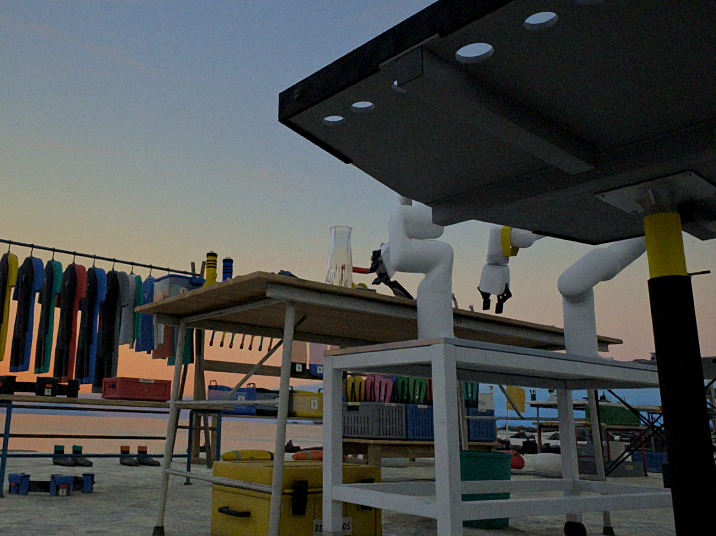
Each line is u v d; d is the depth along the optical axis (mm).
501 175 910
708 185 909
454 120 753
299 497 1825
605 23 566
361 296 1816
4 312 4587
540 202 1011
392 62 638
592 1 544
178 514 2544
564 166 797
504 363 1565
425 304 1759
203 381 5300
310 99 723
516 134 716
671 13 549
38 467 4551
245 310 2113
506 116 684
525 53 615
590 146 800
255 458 5582
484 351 1535
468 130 777
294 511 1817
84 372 4913
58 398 3055
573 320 2107
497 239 2247
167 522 2338
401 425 4272
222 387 5539
